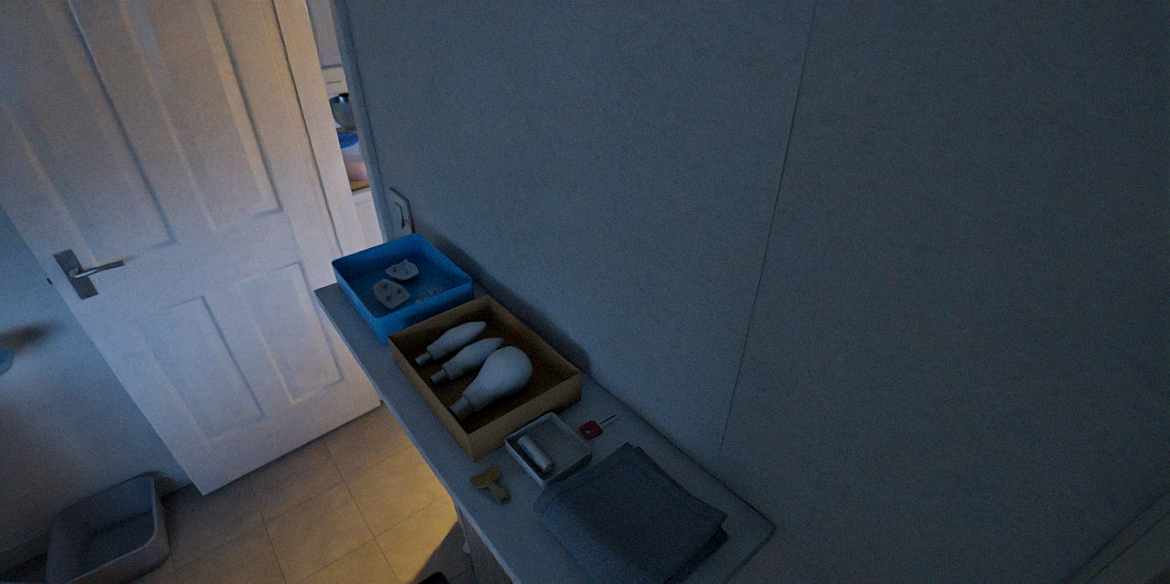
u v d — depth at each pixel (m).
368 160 0.997
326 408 2.057
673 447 0.565
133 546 1.656
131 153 1.285
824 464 0.411
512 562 0.454
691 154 0.398
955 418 0.311
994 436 0.296
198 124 1.360
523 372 0.597
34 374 1.411
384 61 0.798
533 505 0.475
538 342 0.652
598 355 0.622
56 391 1.468
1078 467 0.264
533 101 0.531
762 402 0.441
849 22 0.274
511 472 0.535
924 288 0.298
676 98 0.387
